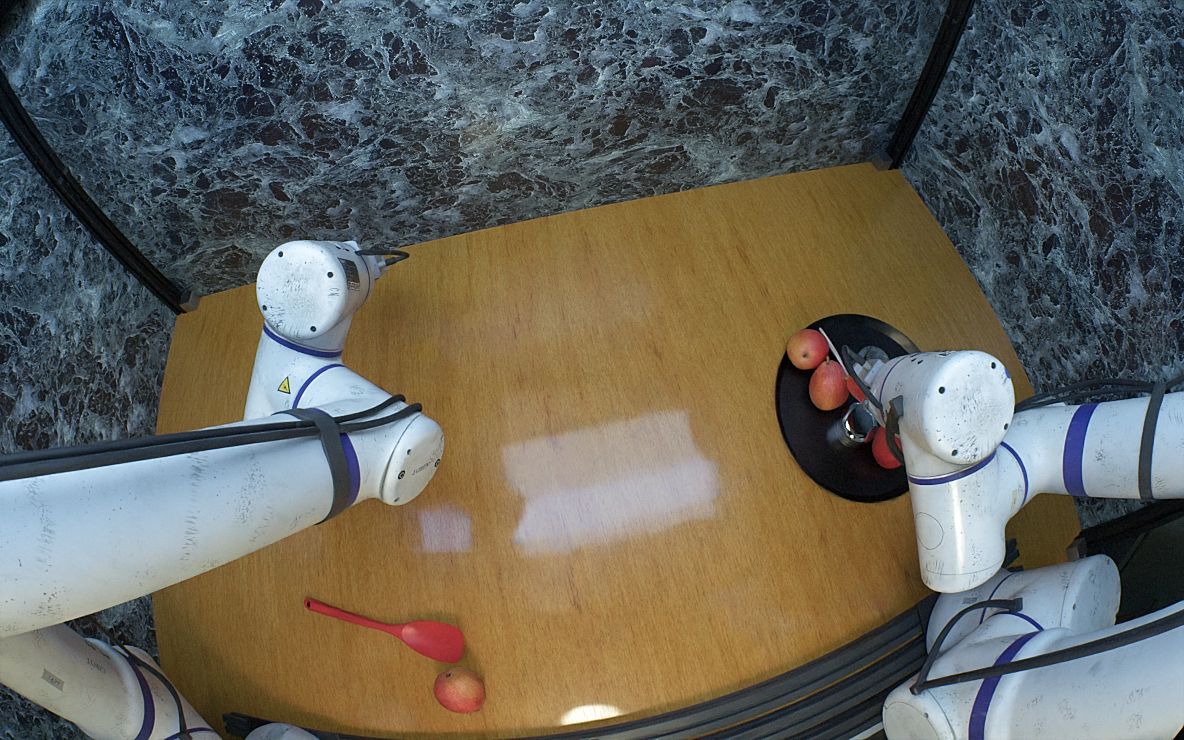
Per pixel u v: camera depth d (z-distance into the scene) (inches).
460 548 24.27
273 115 24.60
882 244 35.30
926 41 29.18
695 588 22.28
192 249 30.97
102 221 24.46
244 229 31.21
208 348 32.56
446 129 29.38
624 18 25.43
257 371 16.93
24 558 2.73
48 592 2.93
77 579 3.79
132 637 15.09
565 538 24.54
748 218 37.48
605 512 25.35
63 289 20.13
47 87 14.86
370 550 24.00
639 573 23.09
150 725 6.70
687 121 33.18
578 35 25.87
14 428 12.56
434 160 31.23
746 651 19.63
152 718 7.15
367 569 23.26
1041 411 12.62
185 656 17.23
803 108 33.95
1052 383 23.70
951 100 30.82
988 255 30.48
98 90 17.47
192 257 31.65
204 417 28.88
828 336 30.83
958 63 28.56
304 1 19.64
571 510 25.51
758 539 23.58
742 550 23.31
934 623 16.44
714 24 26.65
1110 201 16.77
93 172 21.54
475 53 25.39
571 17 24.78
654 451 27.34
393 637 20.78
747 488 25.48
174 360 31.87
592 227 37.66
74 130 18.35
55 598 3.04
